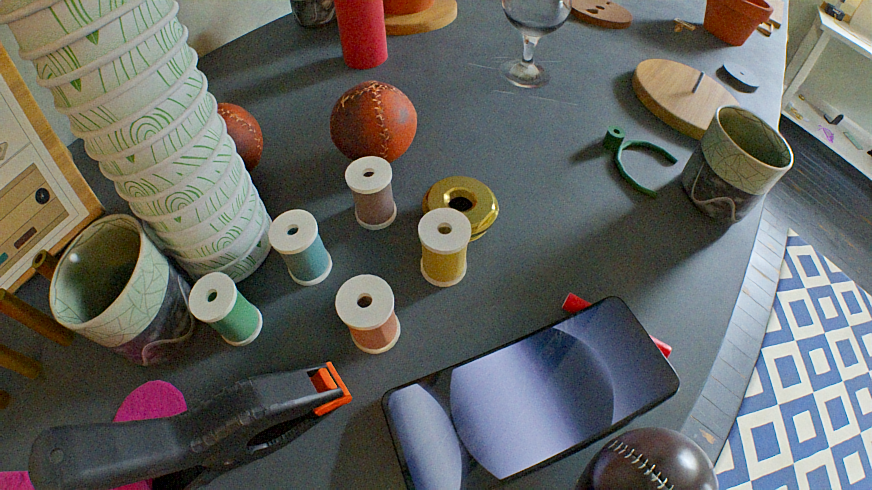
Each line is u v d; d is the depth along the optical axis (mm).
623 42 476
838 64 1562
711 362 224
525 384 202
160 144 158
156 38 130
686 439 148
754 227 291
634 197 307
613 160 332
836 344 1036
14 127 221
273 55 445
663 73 403
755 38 569
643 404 180
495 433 187
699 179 281
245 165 290
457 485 171
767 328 1099
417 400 207
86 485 93
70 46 101
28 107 226
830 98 1723
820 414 898
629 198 306
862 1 1199
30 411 190
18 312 177
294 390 169
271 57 442
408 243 280
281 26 499
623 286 260
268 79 411
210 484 183
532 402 194
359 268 268
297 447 200
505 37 462
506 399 198
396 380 225
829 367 988
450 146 337
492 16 501
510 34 467
